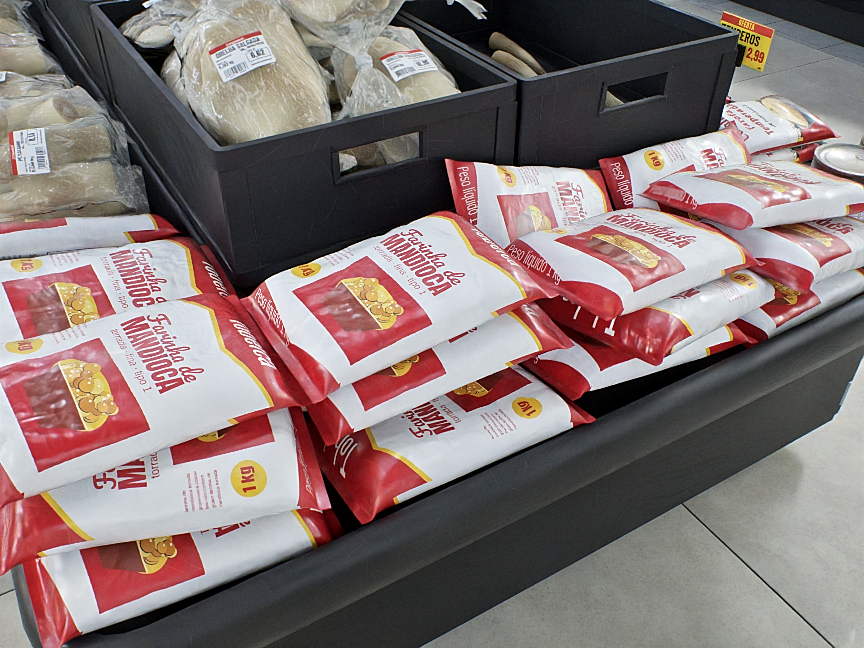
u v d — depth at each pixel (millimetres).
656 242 829
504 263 744
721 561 1195
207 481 624
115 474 612
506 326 744
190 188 921
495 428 748
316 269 756
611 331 804
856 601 1142
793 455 1365
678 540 1224
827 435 1403
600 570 1181
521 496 742
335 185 850
